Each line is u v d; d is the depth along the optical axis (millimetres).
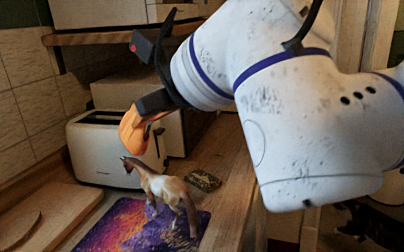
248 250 868
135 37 384
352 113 216
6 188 729
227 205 687
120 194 760
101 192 740
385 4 2844
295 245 1489
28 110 807
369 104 222
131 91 856
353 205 1570
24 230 603
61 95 919
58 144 919
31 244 583
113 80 917
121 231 628
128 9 740
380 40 2975
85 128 730
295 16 231
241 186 756
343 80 239
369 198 2000
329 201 198
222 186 761
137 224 645
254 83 241
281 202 215
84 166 776
